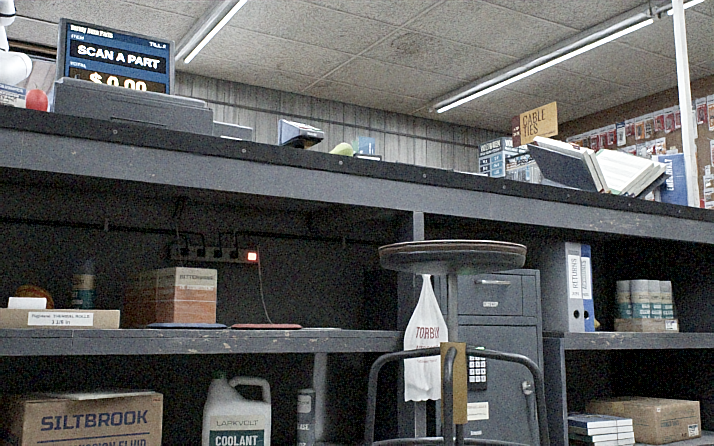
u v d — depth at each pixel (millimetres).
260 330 1849
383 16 4821
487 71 5832
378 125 6807
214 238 2495
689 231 2744
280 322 2575
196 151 1772
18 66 2136
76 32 2068
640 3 4598
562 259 2493
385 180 2056
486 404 2196
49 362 2171
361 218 2369
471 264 1525
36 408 1621
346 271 2746
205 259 2434
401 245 1549
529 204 2333
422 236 2096
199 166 1777
